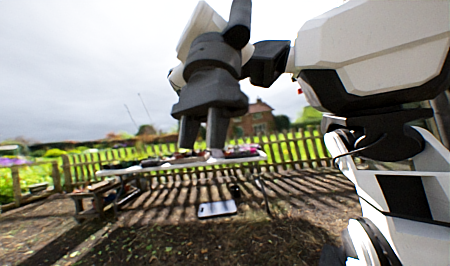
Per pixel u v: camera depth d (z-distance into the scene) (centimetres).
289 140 214.7
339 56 24.8
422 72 21.8
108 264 84.1
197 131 18.0
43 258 95.9
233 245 86.9
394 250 26.1
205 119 18.5
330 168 207.1
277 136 220.4
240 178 211.7
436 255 23.4
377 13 21.3
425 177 26.2
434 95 23.9
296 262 71.3
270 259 74.8
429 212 27.0
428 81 22.4
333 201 121.4
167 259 82.8
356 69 25.1
